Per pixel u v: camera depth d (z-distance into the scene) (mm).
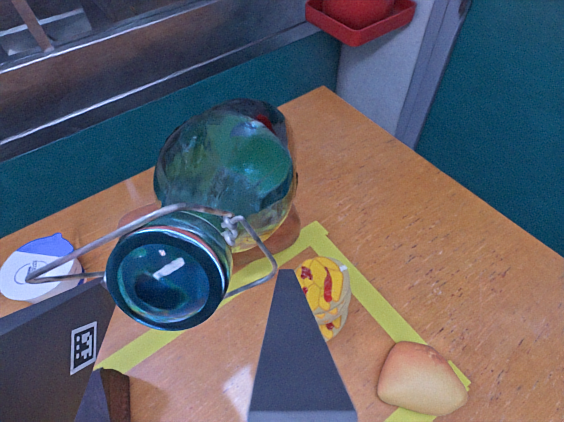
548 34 642
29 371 110
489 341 464
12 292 461
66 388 126
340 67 1140
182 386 443
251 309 499
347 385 438
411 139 1026
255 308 500
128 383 443
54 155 765
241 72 917
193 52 808
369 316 488
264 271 534
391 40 925
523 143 775
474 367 446
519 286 507
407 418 415
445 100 881
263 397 65
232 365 456
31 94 670
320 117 744
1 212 779
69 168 805
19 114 680
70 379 128
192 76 840
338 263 454
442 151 968
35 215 831
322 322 429
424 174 639
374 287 513
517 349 457
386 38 935
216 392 438
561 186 755
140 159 904
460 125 881
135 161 899
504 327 474
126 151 864
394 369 409
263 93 1010
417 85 915
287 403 63
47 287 463
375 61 1006
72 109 731
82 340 135
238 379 446
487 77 768
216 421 420
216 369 454
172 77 811
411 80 923
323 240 563
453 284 512
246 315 494
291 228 498
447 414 417
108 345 477
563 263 526
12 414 103
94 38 681
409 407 399
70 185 834
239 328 484
